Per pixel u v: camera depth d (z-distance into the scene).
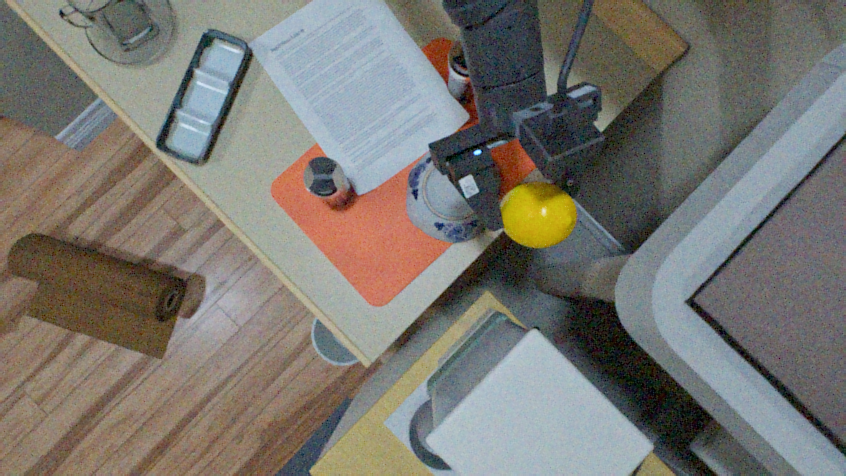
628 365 1.308
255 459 1.373
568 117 0.303
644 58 0.670
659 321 0.324
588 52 0.678
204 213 1.422
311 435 1.379
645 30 0.629
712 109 0.665
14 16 1.017
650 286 0.330
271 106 0.670
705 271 0.371
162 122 0.667
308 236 0.653
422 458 0.793
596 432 0.488
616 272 0.788
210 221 1.420
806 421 0.364
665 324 0.324
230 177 0.662
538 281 1.324
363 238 0.653
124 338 1.392
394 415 0.831
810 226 0.338
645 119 0.800
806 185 0.349
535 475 0.485
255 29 0.677
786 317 0.332
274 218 0.659
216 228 1.419
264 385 1.388
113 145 1.435
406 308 0.651
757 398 0.320
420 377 0.841
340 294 0.652
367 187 0.653
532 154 0.309
